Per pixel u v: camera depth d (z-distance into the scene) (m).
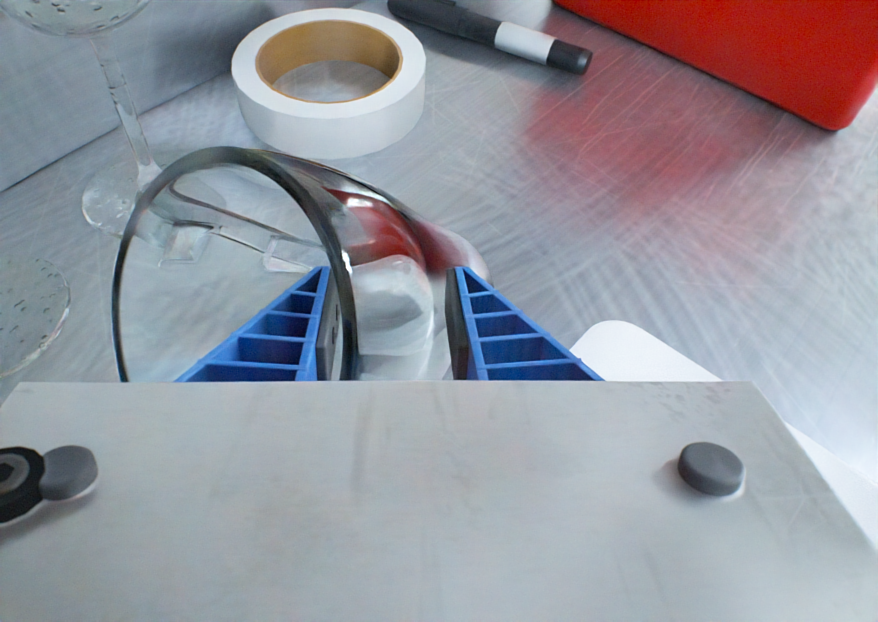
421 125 0.361
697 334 0.279
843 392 0.264
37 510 0.058
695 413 0.073
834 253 0.311
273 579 0.053
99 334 0.270
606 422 0.071
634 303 0.289
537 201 0.327
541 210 0.323
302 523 0.058
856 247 0.314
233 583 0.052
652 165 0.346
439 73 0.392
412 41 0.366
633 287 0.294
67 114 0.324
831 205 0.332
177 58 0.356
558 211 0.323
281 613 0.050
